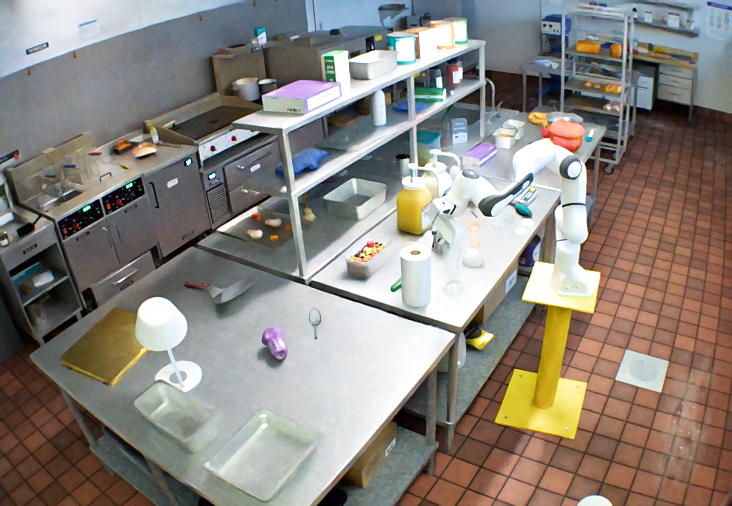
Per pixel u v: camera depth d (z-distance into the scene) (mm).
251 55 5599
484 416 2983
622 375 3107
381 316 2370
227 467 1720
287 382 2065
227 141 4760
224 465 1724
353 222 3102
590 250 4335
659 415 2782
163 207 4361
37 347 3748
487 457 2734
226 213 4992
